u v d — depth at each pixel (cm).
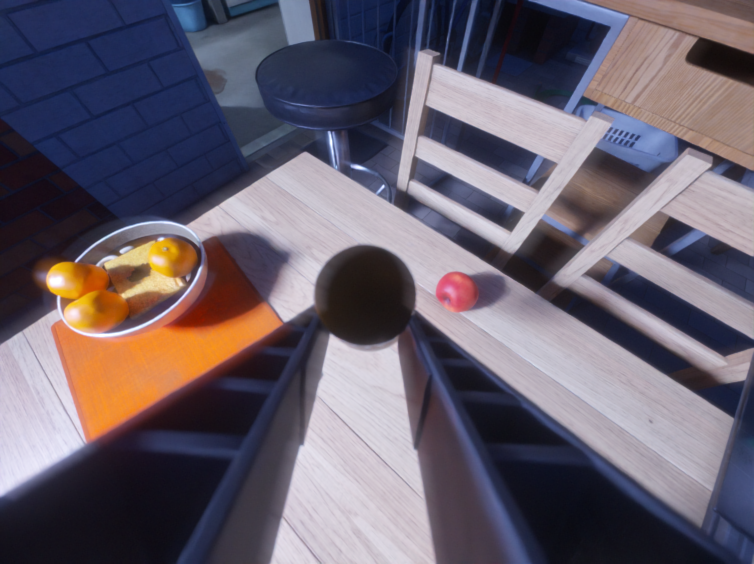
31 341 41.1
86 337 41.2
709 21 46.9
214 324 42.8
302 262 49.4
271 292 46.2
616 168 103.5
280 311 44.5
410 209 155.1
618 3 53.2
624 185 98.7
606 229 51.5
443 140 161.0
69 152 104.0
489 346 42.4
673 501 33.1
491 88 49.4
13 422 35.6
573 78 239.6
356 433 36.9
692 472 34.6
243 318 43.4
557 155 49.4
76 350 40.2
